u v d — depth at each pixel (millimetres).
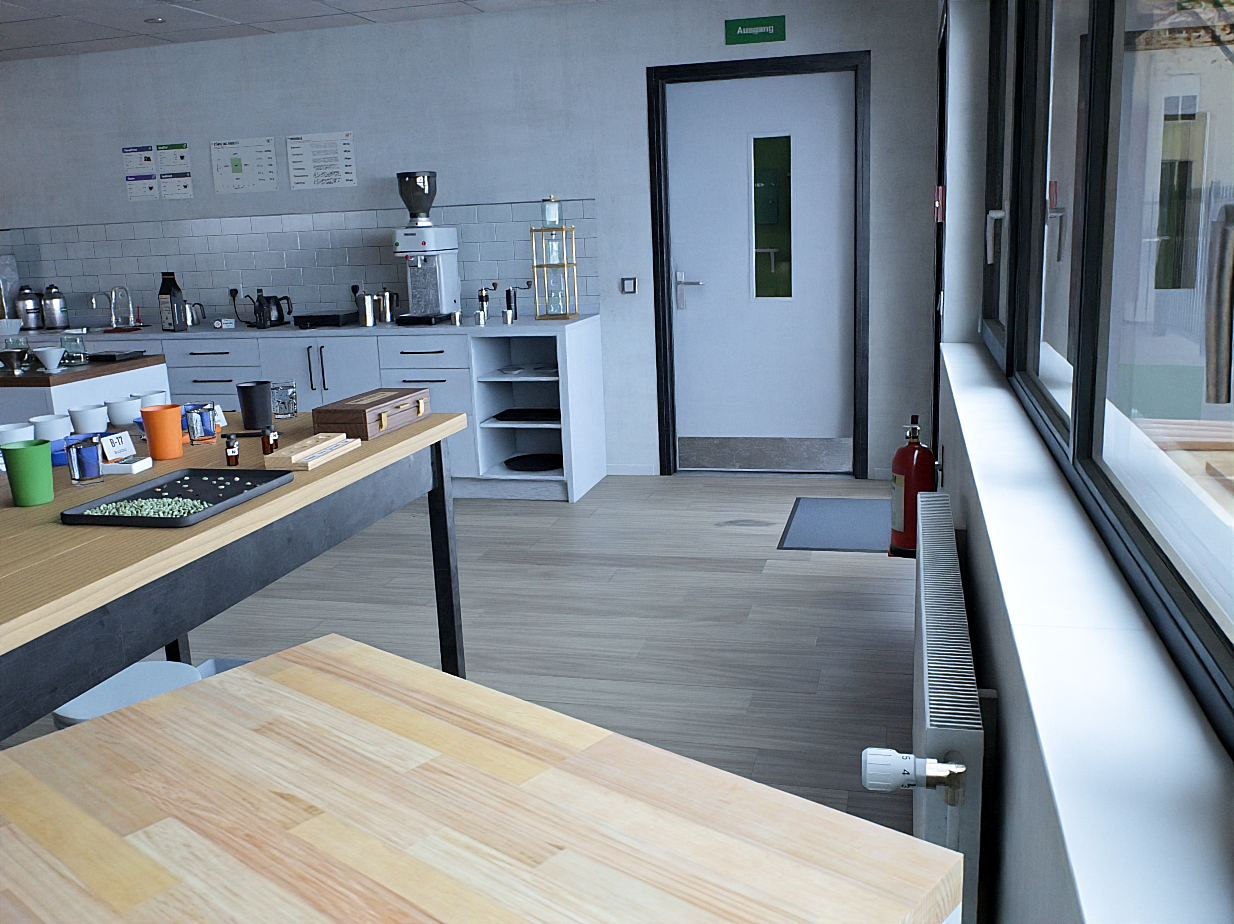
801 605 3982
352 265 6316
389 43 5973
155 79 6373
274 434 2275
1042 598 1316
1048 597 1319
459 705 1063
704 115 5744
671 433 6090
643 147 5752
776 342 5909
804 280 5800
